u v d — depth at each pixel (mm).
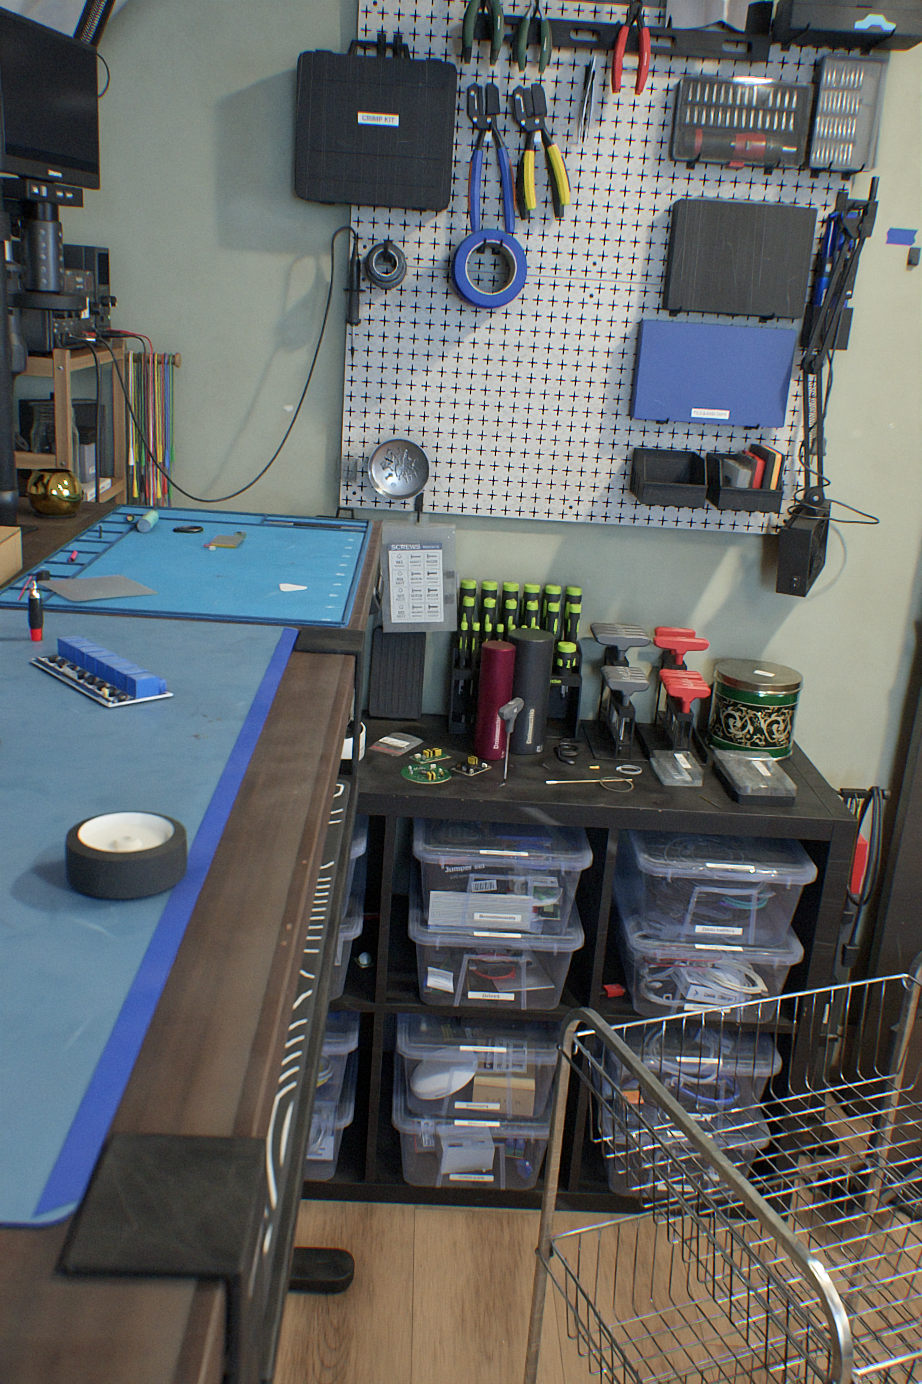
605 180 2051
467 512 2212
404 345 2123
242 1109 515
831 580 2285
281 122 2036
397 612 2200
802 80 2012
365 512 2230
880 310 2143
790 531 2108
